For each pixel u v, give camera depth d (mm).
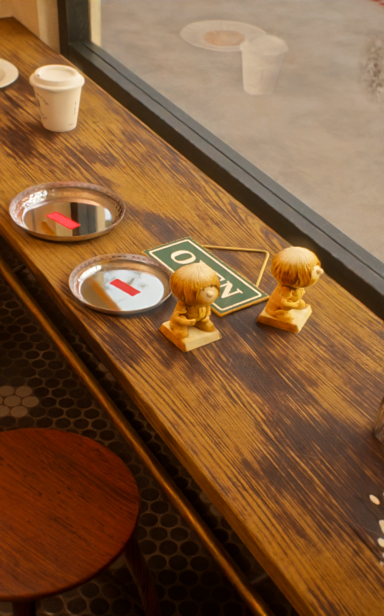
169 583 1871
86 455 1354
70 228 1374
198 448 1021
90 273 1281
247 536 942
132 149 1593
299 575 893
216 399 1087
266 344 1177
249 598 1634
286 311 1193
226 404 1081
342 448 1034
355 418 1075
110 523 1255
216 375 1122
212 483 982
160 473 1855
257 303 1248
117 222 1355
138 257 1297
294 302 1176
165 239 1366
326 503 968
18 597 1161
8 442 1366
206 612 1822
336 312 1242
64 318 2554
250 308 1238
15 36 1980
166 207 1441
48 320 2239
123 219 1405
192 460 1009
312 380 1125
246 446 1028
